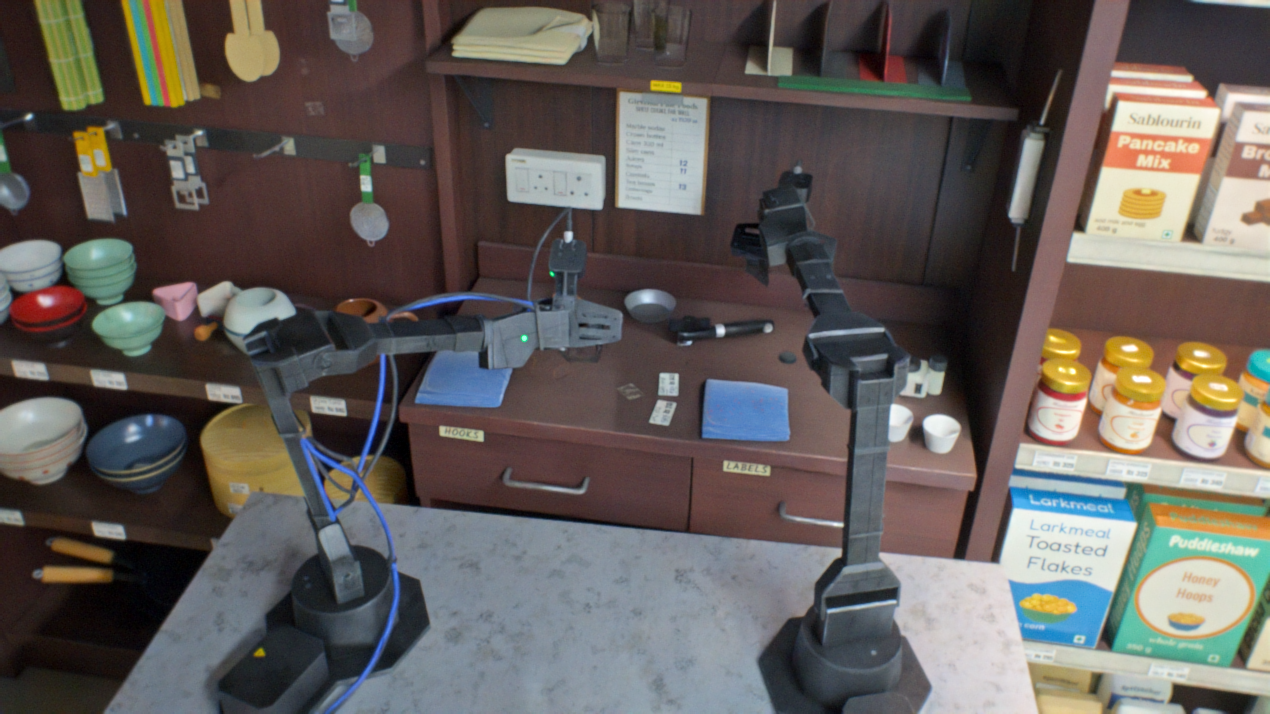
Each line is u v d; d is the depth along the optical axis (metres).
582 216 1.994
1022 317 1.521
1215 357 1.653
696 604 1.487
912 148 1.832
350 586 1.352
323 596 1.366
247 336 1.202
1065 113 1.385
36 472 2.084
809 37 1.764
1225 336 1.905
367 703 1.329
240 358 1.955
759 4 1.749
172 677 1.353
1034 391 1.701
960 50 1.737
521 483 1.737
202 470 2.200
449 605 1.471
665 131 1.859
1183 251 1.437
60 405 2.192
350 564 1.327
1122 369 1.615
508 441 1.743
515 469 1.771
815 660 1.316
